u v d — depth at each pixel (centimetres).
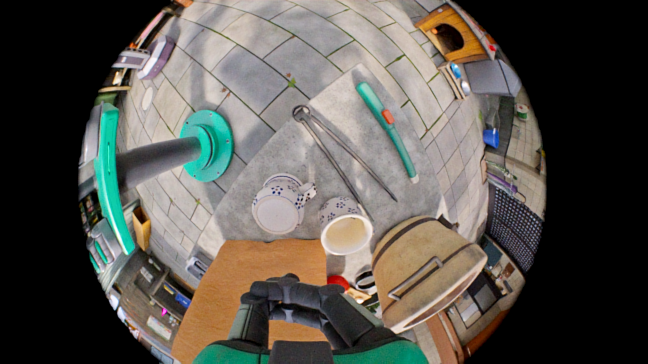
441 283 12.7
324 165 28.2
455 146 93.2
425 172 29.4
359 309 5.5
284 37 63.6
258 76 74.4
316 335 12.3
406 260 22.0
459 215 123.4
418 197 31.7
